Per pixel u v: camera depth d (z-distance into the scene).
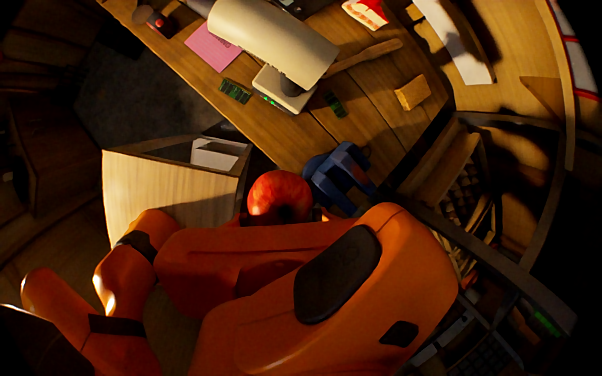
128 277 0.221
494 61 0.238
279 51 0.162
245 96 0.389
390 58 0.408
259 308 0.057
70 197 0.834
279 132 0.424
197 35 0.331
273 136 0.425
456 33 0.260
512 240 0.541
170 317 1.004
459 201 0.506
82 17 0.477
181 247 0.137
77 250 0.714
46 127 0.570
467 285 0.647
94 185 1.139
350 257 0.051
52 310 0.066
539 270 0.116
